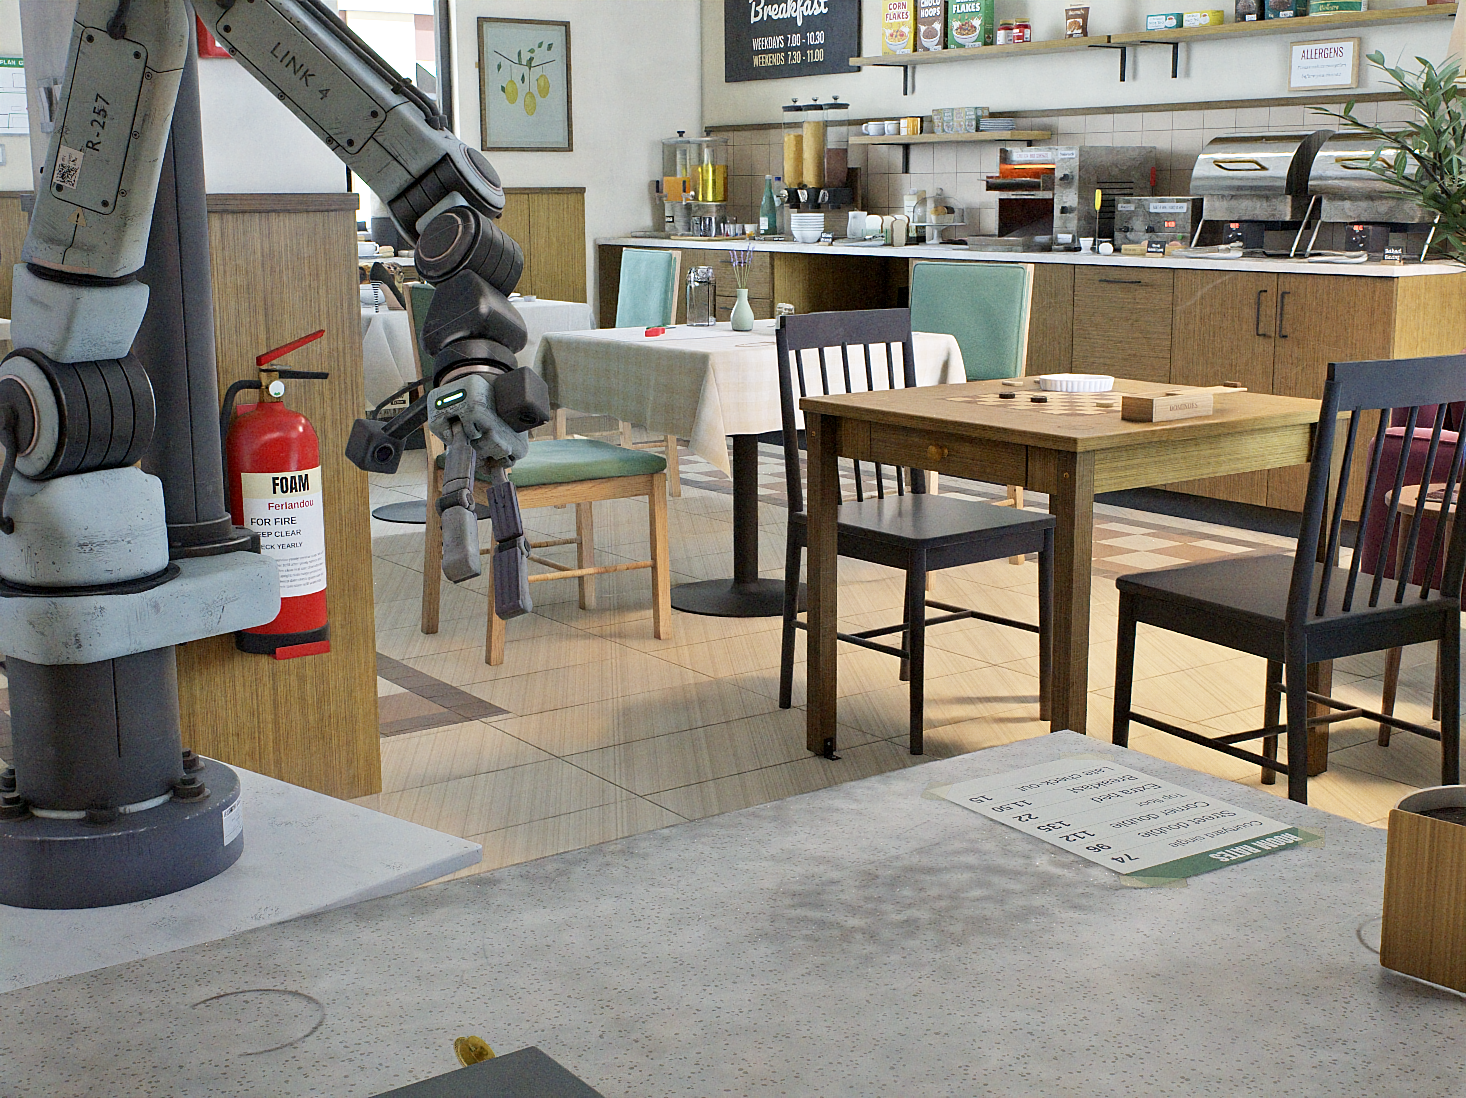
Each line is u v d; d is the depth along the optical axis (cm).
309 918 103.2
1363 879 108.0
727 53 928.0
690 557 586.7
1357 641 309.2
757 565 524.9
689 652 467.4
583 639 481.4
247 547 124.3
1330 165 599.8
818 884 107.7
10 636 110.3
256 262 301.6
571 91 906.8
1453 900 92.4
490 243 101.9
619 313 717.3
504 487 97.9
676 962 97.0
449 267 101.2
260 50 103.6
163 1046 88.0
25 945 105.3
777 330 401.9
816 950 98.4
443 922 102.5
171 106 108.3
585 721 407.8
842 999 92.5
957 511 404.1
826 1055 86.6
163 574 115.8
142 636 111.9
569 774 371.4
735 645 474.2
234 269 299.6
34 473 110.8
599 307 937.8
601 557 587.4
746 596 520.8
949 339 503.1
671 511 668.8
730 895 106.1
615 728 402.4
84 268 107.4
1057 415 339.0
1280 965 96.2
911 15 801.2
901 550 379.5
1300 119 660.4
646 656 463.8
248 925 107.9
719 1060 86.2
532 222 906.7
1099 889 106.7
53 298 107.8
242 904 111.1
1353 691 428.1
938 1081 84.0
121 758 113.2
